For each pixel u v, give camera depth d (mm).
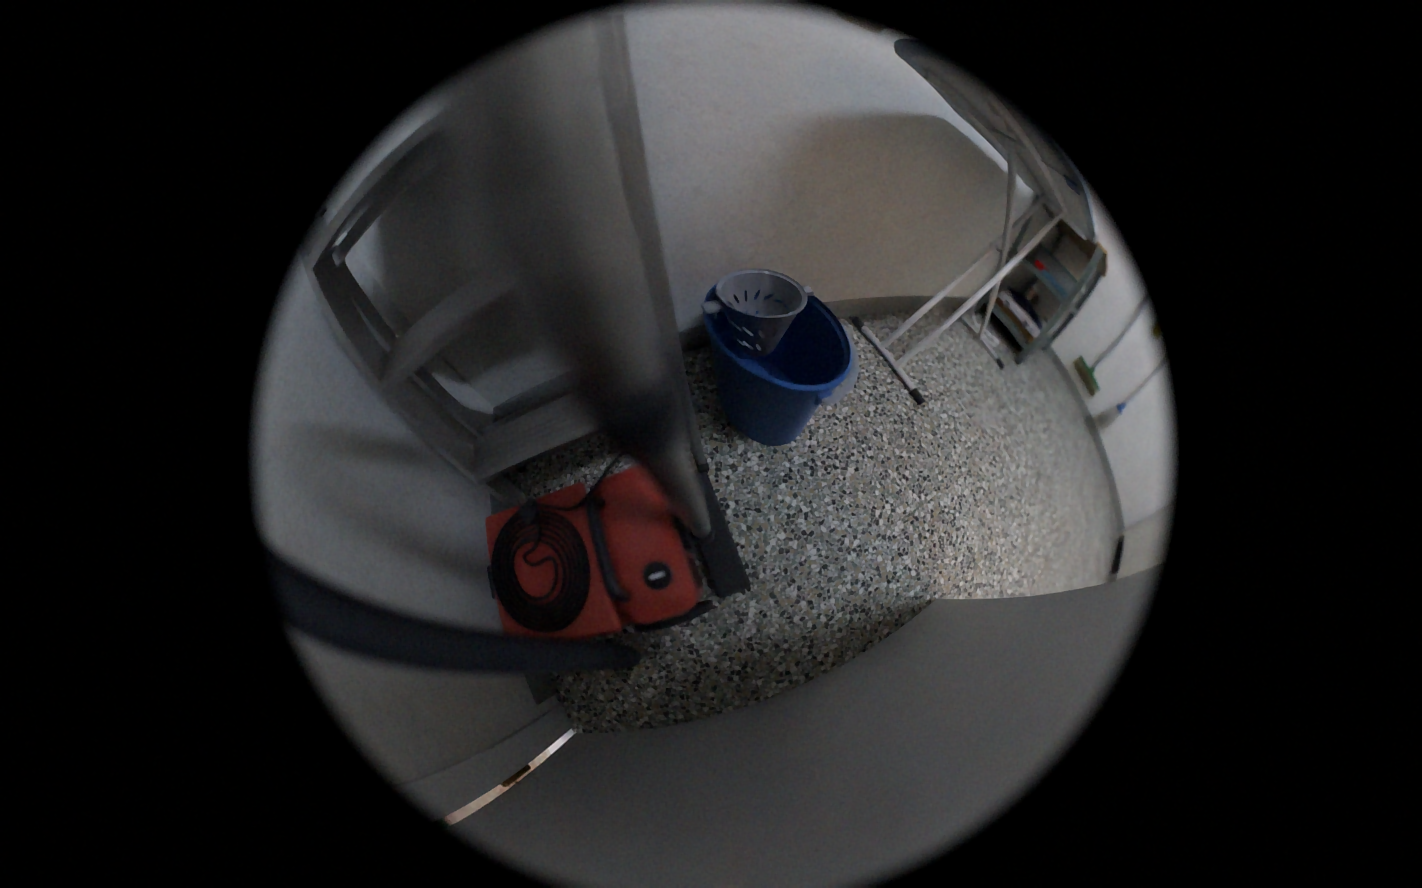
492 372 537
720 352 461
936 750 94
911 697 211
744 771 197
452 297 200
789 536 552
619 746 304
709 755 254
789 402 443
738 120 227
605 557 306
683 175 323
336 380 115
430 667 65
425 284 257
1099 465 502
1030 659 101
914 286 750
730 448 638
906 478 589
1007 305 718
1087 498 455
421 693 119
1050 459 569
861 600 484
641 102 162
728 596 508
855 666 387
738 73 124
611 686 424
